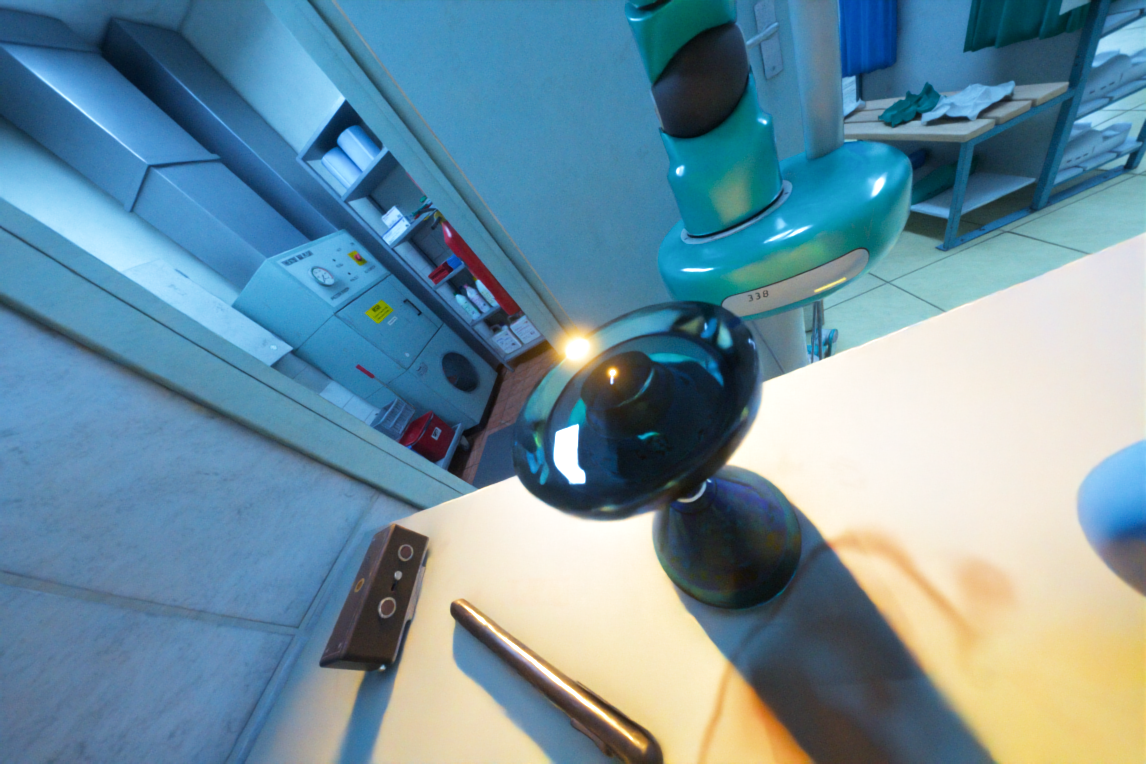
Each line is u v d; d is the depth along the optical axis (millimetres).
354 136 1588
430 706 141
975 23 891
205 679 193
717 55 313
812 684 83
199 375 244
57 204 1134
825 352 879
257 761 175
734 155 372
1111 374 88
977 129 864
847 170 372
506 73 725
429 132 847
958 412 106
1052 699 61
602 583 137
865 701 76
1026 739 60
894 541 94
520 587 160
